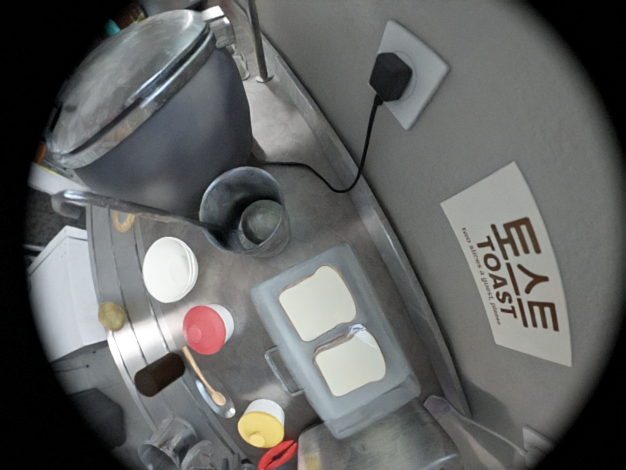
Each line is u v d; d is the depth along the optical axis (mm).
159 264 300
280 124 428
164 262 309
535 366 124
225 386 304
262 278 357
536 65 55
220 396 292
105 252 362
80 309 321
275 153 411
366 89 222
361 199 354
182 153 195
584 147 52
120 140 125
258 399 306
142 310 353
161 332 349
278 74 439
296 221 385
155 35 106
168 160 185
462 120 130
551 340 103
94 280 340
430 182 208
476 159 137
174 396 319
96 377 818
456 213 186
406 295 347
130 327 336
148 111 129
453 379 281
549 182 84
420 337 360
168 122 157
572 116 51
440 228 226
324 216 393
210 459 261
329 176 412
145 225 347
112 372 875
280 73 420
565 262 86
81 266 375
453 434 434
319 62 282
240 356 322
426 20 97
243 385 309
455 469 134
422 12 94
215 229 248
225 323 294
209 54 156
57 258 312
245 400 302
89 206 376
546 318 107
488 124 110
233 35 169
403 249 345
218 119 214
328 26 200
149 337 342
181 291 298
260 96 443
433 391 340
